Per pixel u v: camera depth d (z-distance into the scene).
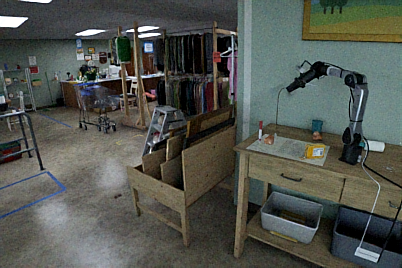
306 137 1.371
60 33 5.982
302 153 1.135
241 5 1.581
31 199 2.152
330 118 1.416
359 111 0.930
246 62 1.690
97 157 3.235
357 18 1.150
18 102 6.446
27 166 2.905
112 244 1.628
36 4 3.011
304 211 1.589
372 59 1.175
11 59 6.067
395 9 1.026
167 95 5.297
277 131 1.499
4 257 1.423
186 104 4.960
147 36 8.686
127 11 4.117
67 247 1.567
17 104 6.431
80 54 7.875
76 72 7.889
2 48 5.814
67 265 1.408
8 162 3.021
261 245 1.614
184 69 4.793
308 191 1.062
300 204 1.602
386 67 1.140
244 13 1.586
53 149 3.537
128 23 5.451
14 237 1.622
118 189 2.408
